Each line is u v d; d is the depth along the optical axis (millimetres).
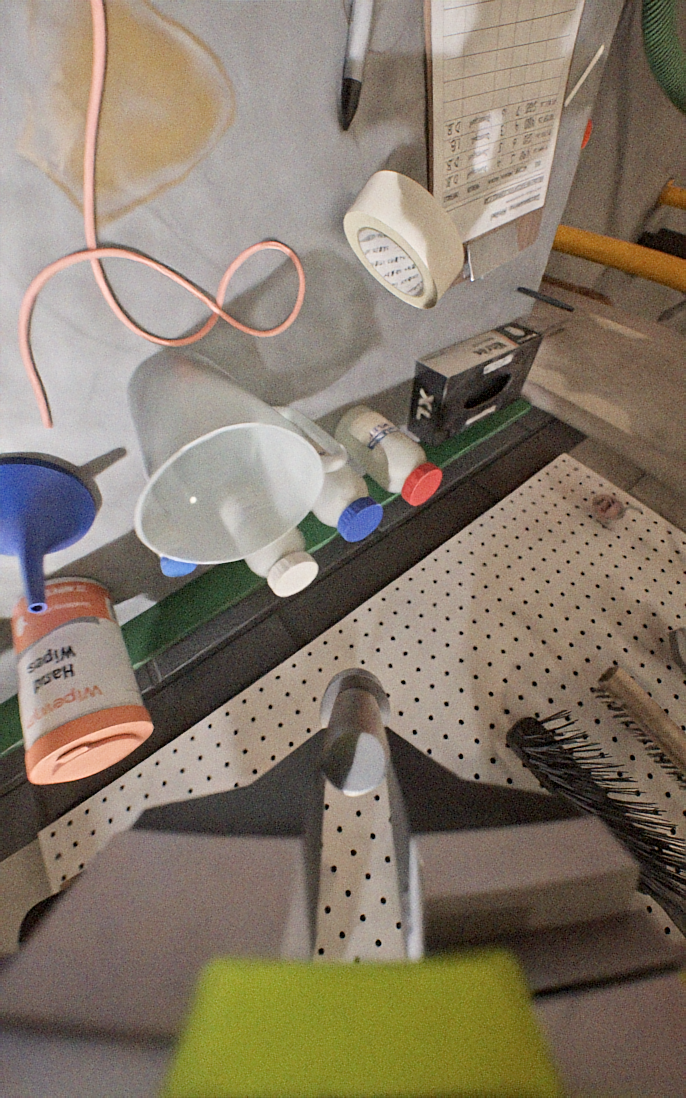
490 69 220
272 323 293
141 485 326
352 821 308
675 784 289
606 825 232
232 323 266
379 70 191
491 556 452
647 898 243
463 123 246
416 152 250
